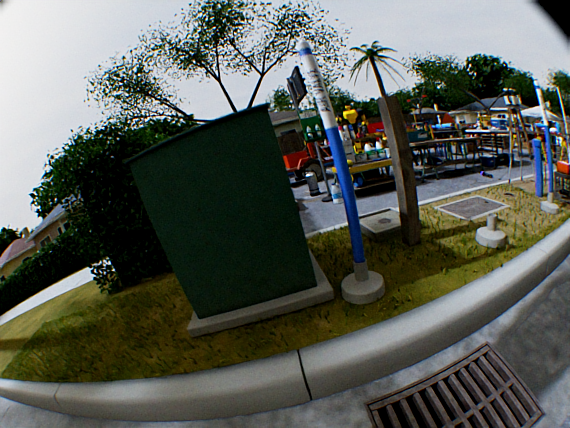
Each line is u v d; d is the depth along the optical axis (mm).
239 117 769
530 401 330
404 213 1176
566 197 779
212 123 764
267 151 831
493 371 530
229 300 1088
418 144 2671
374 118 9458
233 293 1074
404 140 980
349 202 844
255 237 970
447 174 3064
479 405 466
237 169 853
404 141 983
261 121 781
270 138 810
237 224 944
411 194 1102
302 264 1031
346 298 1004
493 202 1358
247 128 789
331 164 7787
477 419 432
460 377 620
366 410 665
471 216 1292
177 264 1001
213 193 886
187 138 789
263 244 985
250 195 898
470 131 2911
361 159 3136
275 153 835
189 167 837
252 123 782
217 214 922
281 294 1088
